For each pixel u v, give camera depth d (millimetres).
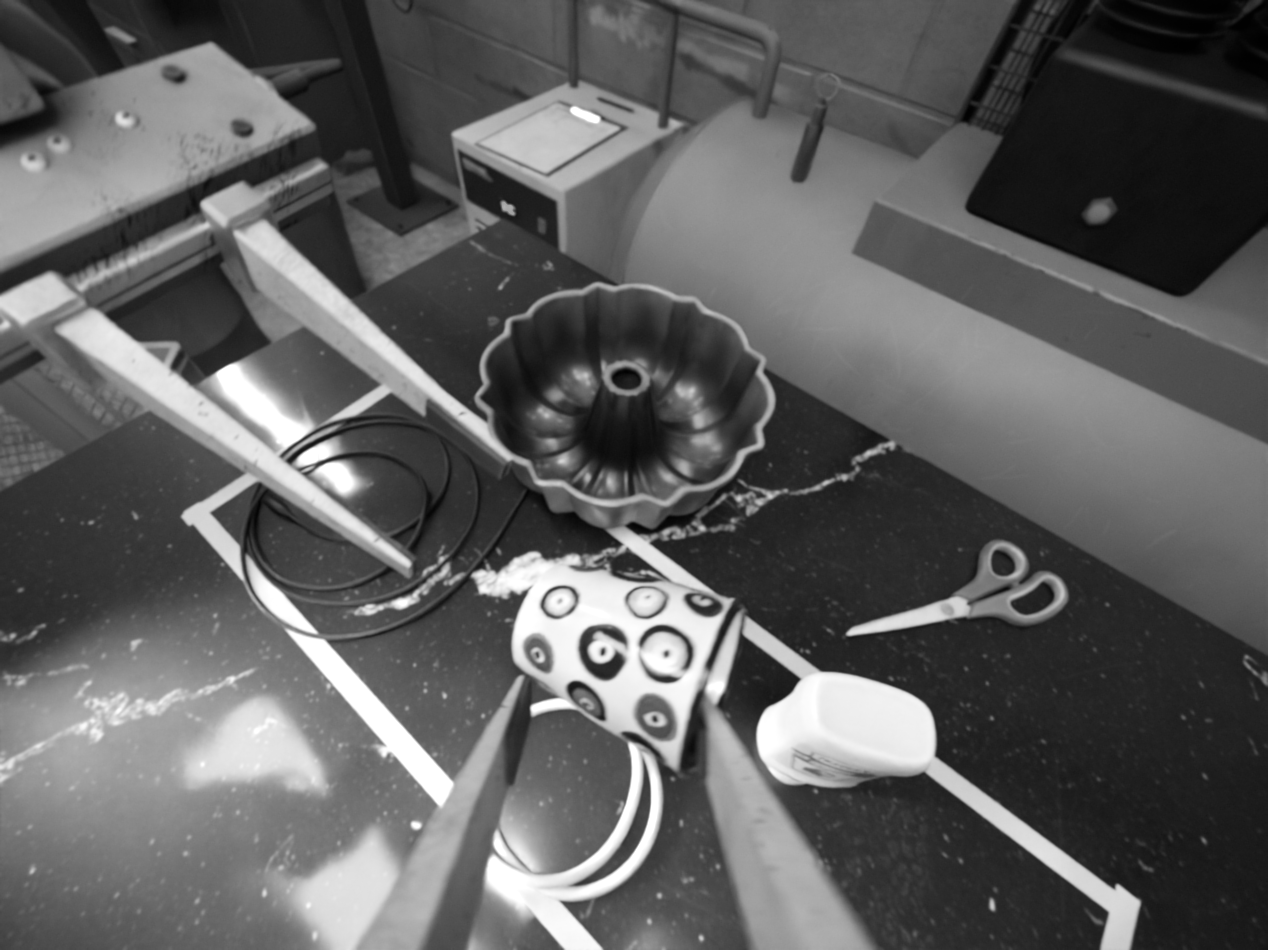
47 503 489
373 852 360
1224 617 688
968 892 366
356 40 1736
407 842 364
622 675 142
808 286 840
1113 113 590
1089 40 595
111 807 366
